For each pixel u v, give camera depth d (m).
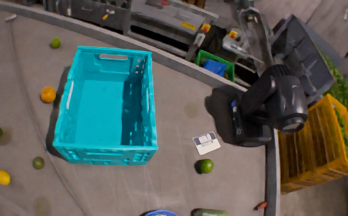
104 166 0.600
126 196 0.568
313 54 1.610
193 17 1.537
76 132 0.621
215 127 0.846
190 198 0.631
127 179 0.603
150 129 0.533
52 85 0.692
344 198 1.787
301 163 1.165
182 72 0.962
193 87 0.939
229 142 0.824
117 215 0.521
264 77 0.639
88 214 0.479
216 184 0.692
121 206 0.543
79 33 0.906
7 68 0.641
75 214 0.473
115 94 0.764
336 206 1.654
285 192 1.486
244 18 1.475
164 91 0.866
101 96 0.737
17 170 0.463
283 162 1.364
